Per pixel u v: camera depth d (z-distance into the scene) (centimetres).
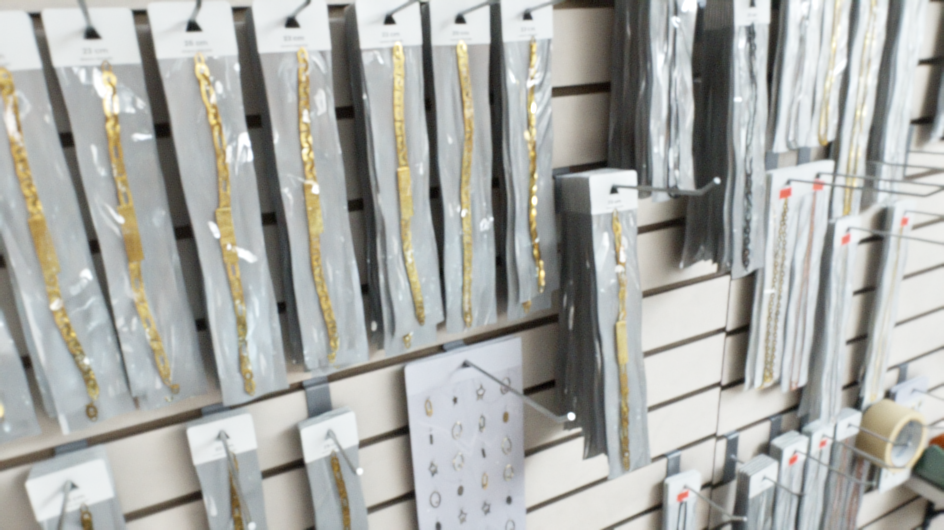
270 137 49.7
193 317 53.0
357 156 55.4
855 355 101.2
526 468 76.3
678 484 86.4
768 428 96.1
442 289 64.5
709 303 82.7
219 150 46.4
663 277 77.7
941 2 87.0
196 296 54.0
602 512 84.5
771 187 78.6
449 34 54.1
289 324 56.8
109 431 53.9
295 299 54.2
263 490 61.7
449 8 53.5
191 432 54.2
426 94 58.2
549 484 78.7
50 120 43.4
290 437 61.4
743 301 85.6
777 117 75.8
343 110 56.4
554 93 65.4
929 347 110.8
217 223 47.5
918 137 92.9
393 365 64.5
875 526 119.9
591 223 60.3
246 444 56.6
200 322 55.9
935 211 100.1
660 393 83.2
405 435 67.3
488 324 68.1
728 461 93.5
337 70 54.1
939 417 119.5
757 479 88.1
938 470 113.2
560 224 68.8
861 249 94.2
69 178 45.1
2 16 40.8
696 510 93.6
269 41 46.4
